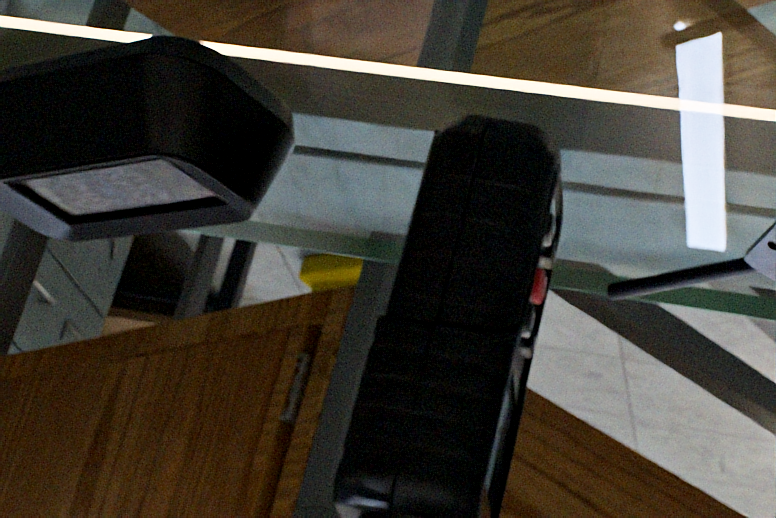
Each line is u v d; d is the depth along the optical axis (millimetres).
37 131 436
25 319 2575
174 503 975
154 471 1006
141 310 3526
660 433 3426
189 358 1034
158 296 2978
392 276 932
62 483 1080
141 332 1096
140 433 1037
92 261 2767
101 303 2822
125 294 2994
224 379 995
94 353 1129
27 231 1307
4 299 1286
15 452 1145
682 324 1089
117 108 416
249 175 420
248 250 2982
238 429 960
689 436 3400
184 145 408
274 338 975
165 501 982
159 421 1027
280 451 933
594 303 1045
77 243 2706
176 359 1045
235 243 2992
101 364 1113
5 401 1190
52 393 1144
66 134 429
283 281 3187
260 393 960
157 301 2986
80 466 1073
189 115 408
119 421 1062
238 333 1009
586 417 3449
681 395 3212
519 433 1014
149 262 3268
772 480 3512
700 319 2877
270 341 977
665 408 3294
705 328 2906
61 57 436
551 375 3285
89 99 423
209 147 410
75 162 427
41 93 435
